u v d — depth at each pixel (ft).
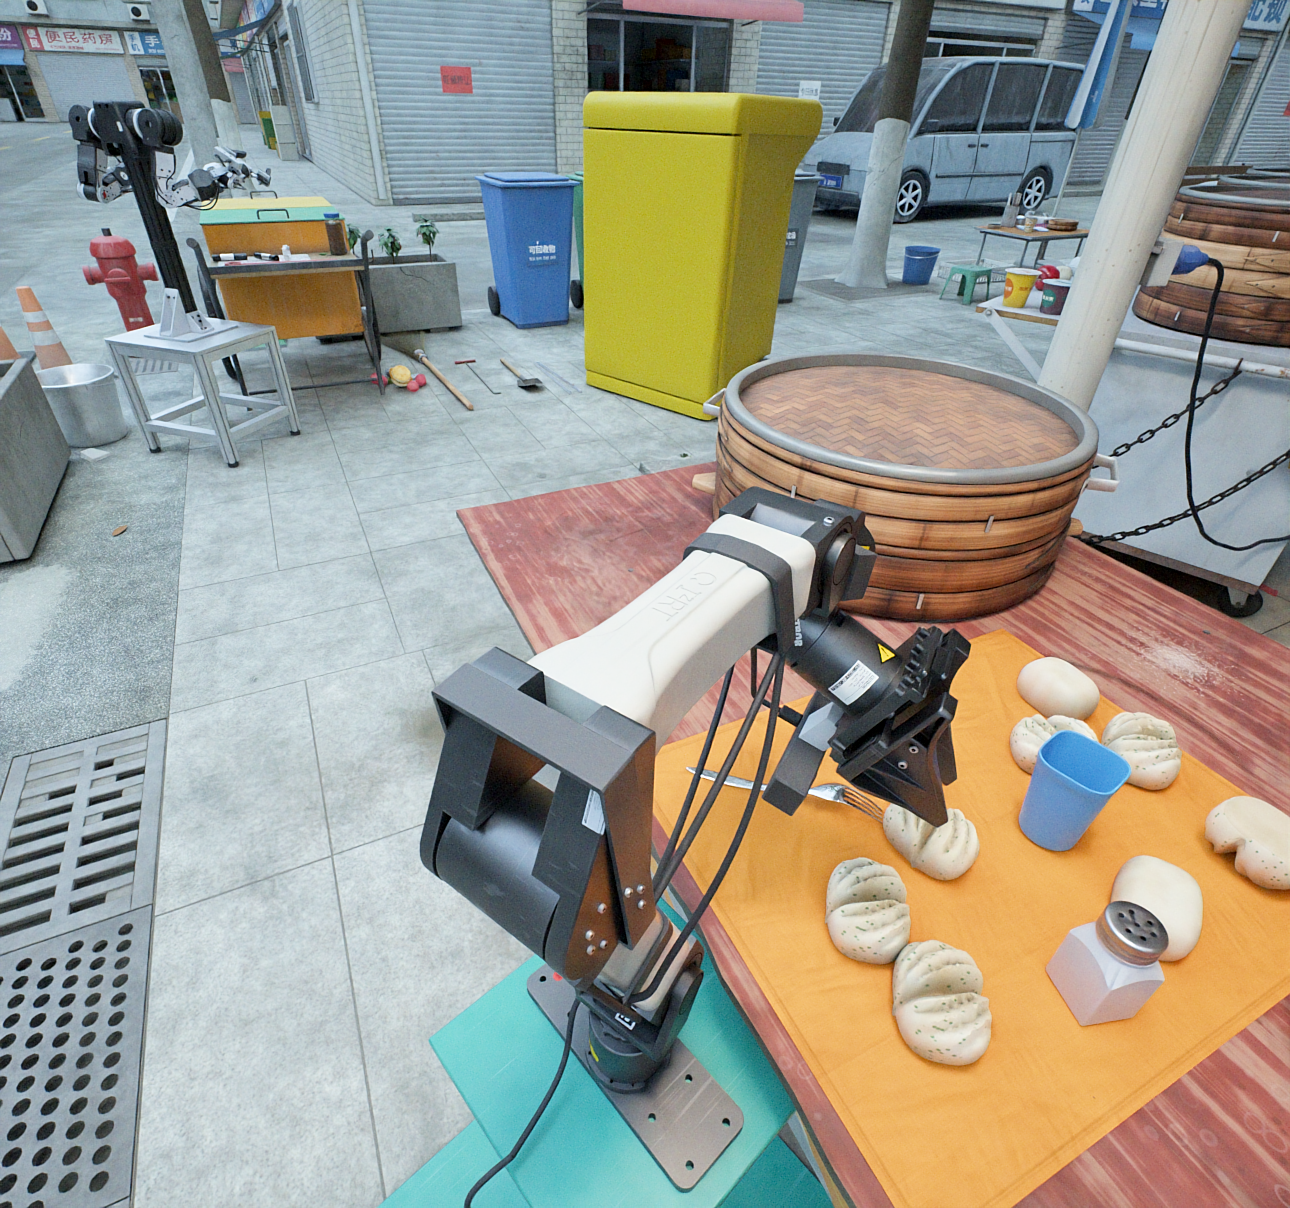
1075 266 8.555
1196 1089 1.657
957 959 1.749
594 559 3.535
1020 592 3.176
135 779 5.166
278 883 4.501
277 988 3.971
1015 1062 1.692
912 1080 1.656
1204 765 2.479
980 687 2.793
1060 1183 1.507
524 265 14.829
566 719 0.940
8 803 4.969
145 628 6.619
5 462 7.392
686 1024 2.005
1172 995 1.828
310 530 8.176
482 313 16.698
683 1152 1.733
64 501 8.641
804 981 1.839
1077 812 2.029
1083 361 4.890
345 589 7.210
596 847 0.914
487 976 4.048
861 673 1.589
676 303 10.624
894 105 17.490
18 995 3.923
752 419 3.169
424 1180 3.230
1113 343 4.853
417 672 6.184
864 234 19.490
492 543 3.645
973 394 3.541
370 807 4.997
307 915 4.329
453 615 6.880
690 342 10.743
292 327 11.090
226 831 4.811
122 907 4.351
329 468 9.555
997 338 15.743
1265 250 5.788
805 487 2.984
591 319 11.840
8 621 6.667
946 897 2.044
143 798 5.027
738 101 8.899
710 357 10.626
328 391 12.061
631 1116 1.793
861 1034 1.736
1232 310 6.067
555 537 3.707
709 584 1.233
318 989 3.971
